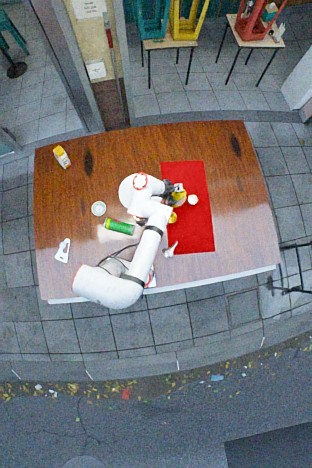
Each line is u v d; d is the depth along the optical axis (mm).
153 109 2535
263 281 2212
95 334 2134
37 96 2612
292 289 2175
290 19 2904
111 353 2102
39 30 1089
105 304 746
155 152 1506
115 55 1335
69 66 1415
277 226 2308
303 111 2465
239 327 2139
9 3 2977
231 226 1425
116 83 1656
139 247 864
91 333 2136
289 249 2264
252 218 1433
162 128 1538
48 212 1443
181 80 2624
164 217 936
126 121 2267
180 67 2671
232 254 1397
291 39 2831
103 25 1074
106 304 744
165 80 2622
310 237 2285
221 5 2656
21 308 2167
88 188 1467
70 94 1756
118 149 1511
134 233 1419
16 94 2636
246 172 1485
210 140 1523
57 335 2126
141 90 2590
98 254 1399
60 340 2117
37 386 2112
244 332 2128
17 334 2115
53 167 1495
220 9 2703
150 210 946
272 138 2484
